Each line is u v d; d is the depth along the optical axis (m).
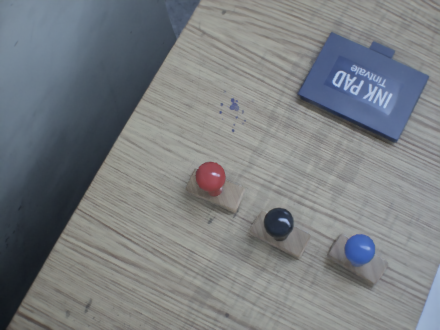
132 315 1.024
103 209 1.064
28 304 1.038
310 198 1.047
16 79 1.124
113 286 1.036
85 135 1.405
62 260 1.050
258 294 1.019
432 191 1.037
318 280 1.018
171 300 1.026
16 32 1.071
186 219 1.052
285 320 1.008
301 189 1.051
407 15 1.105
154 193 1.065
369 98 1.059
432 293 1.001
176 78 1.106
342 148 1.061
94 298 1.034
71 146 1.374
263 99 1.088
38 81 1.181
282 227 0.969
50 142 1.300
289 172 1.058
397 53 1.091
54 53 1.187
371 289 1.010
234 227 1.045
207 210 1.053
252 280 1.025
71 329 1.025
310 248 1.030
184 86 1.102
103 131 1.464
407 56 1.089
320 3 1.119
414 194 1.038
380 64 1.071
